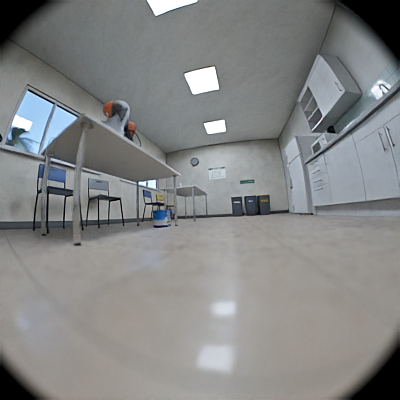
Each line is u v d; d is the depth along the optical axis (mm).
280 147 4122
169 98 2546
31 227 1137
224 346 101
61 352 59
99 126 673
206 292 223
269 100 2488
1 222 739
